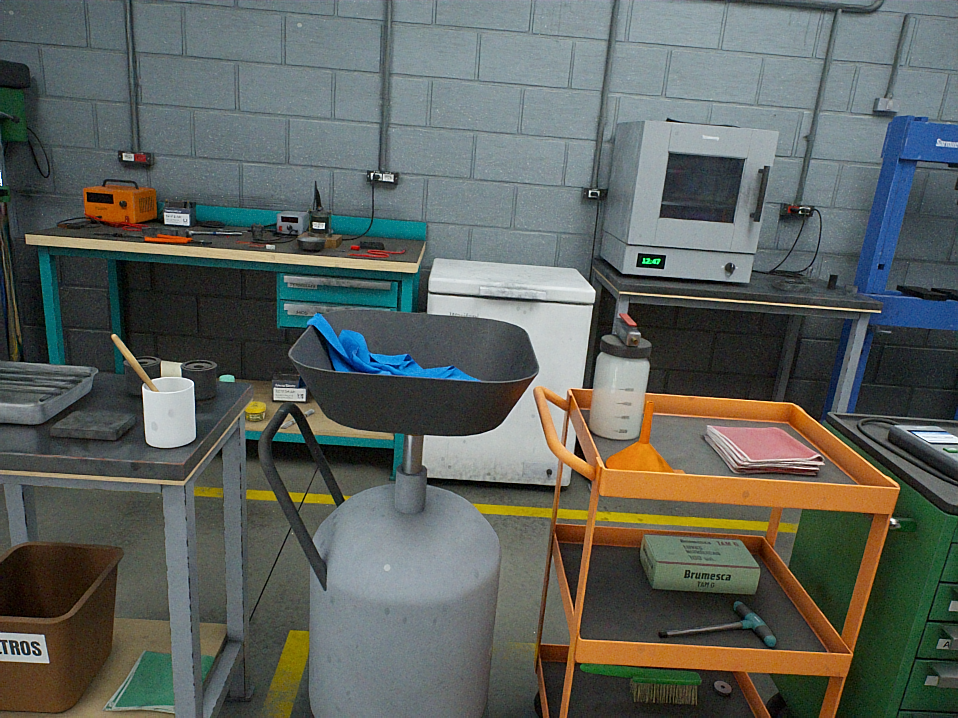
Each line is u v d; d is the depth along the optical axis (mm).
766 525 2736
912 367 3361
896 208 2781
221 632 1650
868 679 1347
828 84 2981
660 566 1469
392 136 3013
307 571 2220
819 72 2966
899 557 1282
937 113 3022
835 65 2959
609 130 3021
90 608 1408
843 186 3106
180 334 3258
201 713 1367
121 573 2138
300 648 1889
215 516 2487
